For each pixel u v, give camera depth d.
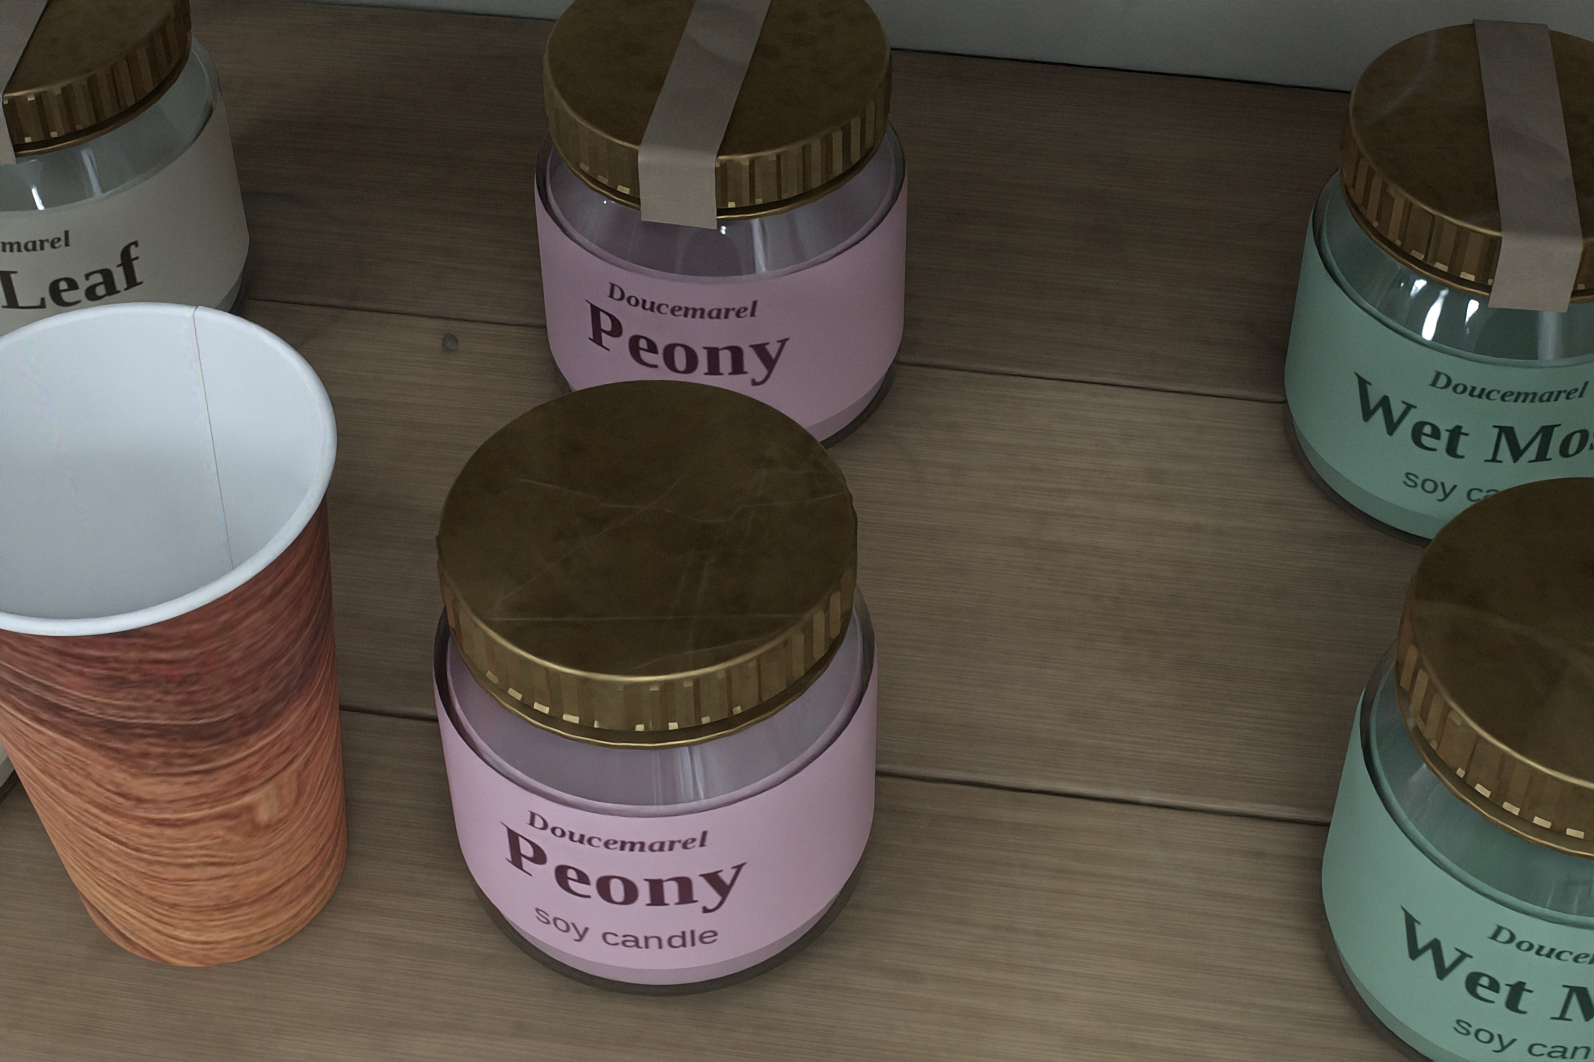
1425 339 0.564
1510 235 0.537
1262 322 0.657
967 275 0.669
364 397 0.641
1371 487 0.595
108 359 0.499
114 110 0.589
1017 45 0.730
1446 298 0.573
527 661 0.464
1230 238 0.678
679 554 0.478
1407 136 0.559
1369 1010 0.522
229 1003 0.525
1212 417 0.634
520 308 0.663
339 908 0.541
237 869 0.508
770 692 0.473
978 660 0.584
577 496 0.488
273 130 0.712
